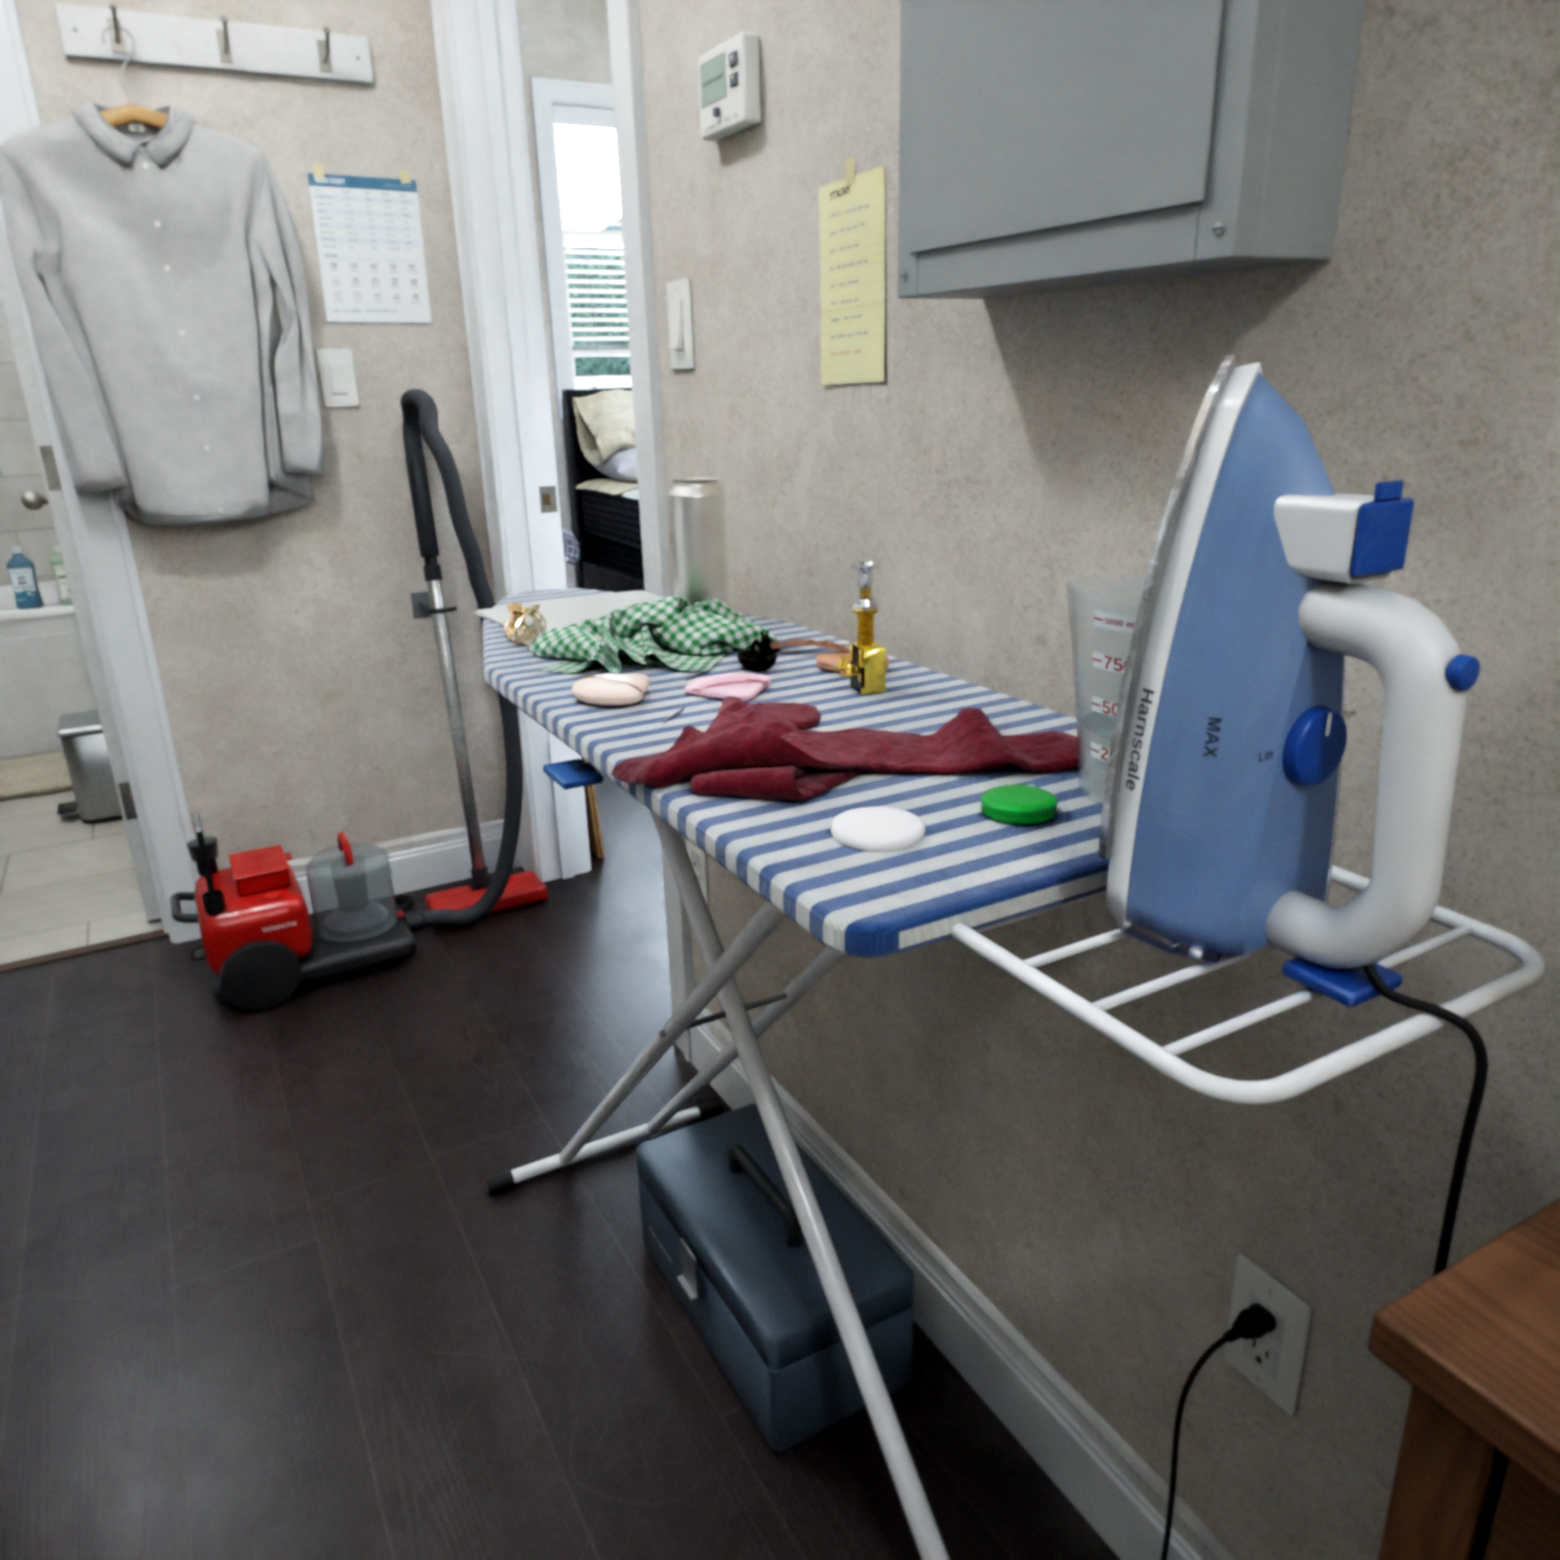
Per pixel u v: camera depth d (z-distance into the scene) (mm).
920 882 654
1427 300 689
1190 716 553
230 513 2323
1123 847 594
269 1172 1802
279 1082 2036
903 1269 1343
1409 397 709
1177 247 728
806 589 1411
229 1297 1555
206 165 2142
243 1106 1970
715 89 1334
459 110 2259
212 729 2484
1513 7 620
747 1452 1311
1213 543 542
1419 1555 497
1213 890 562
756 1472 1286
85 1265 1620
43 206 2043
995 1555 1189
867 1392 1109
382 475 2506
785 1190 1478
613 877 2842
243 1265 1612
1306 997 552
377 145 2323
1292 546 518
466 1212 1703
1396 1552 507
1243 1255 965
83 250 2082
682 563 1327
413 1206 1719
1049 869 666
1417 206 684
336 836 2682
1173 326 856
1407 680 483
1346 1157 857
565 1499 1261
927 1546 1060
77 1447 1339
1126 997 556
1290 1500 973
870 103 1124
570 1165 1800
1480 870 725
